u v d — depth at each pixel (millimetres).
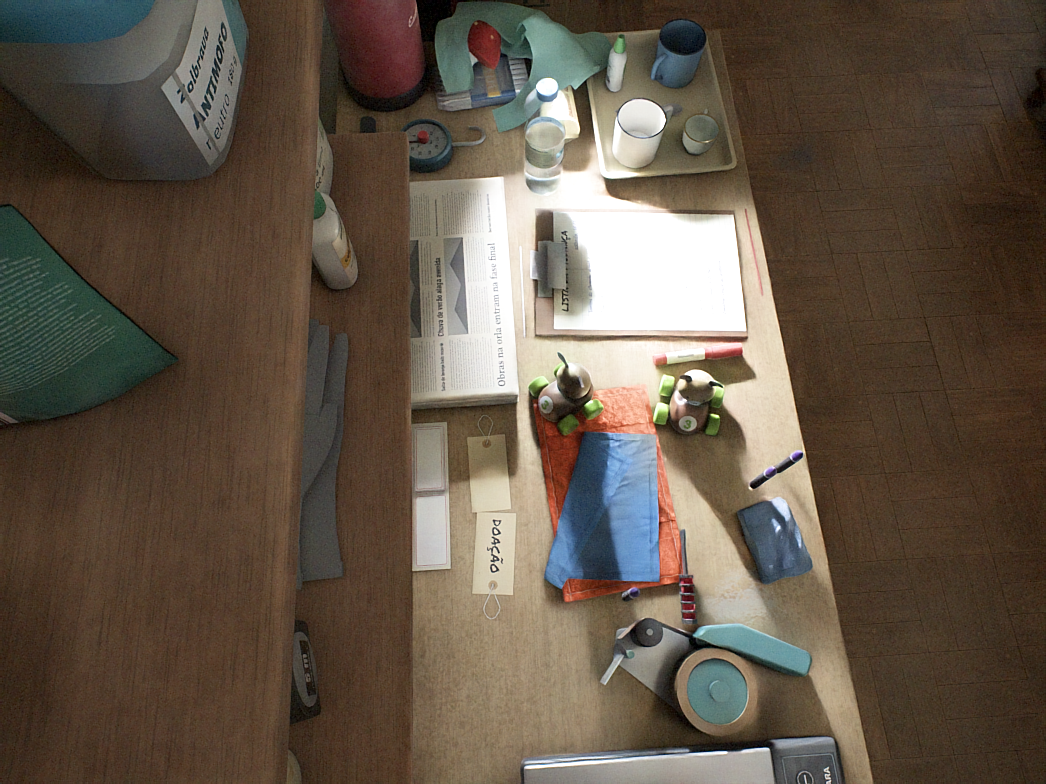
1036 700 1618
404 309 675
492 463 1033
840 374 1889
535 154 1100
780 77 2236
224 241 320
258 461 286
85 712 253
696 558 991
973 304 1967
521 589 973
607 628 957
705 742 911
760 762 851
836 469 1799
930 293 1977
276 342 304
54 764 247
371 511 608
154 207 326
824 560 992
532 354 1094
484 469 1030
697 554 993
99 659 259
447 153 1193
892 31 2308
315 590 585
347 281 668
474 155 1222
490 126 1244
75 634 262
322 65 1321
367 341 663
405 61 1170
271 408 293
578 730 913
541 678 934
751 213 1189
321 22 384
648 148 1163
